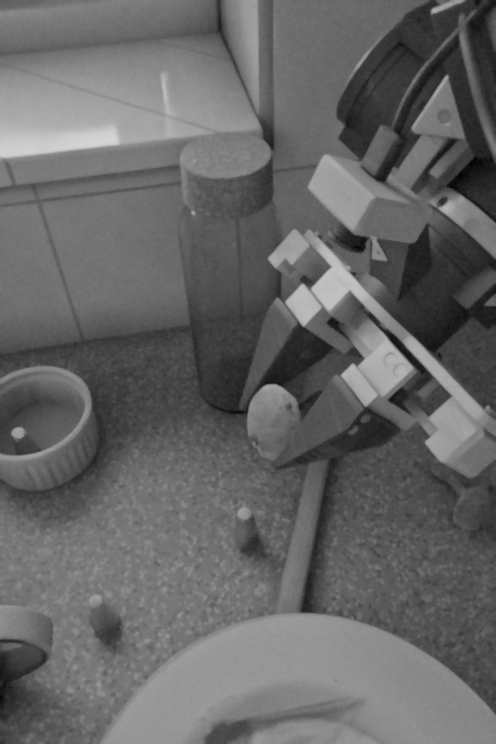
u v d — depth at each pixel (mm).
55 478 460
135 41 553
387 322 287
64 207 469
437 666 354
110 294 538
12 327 545
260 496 458
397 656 359
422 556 423
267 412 324
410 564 420
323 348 339
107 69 514
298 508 442
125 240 500
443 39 229
